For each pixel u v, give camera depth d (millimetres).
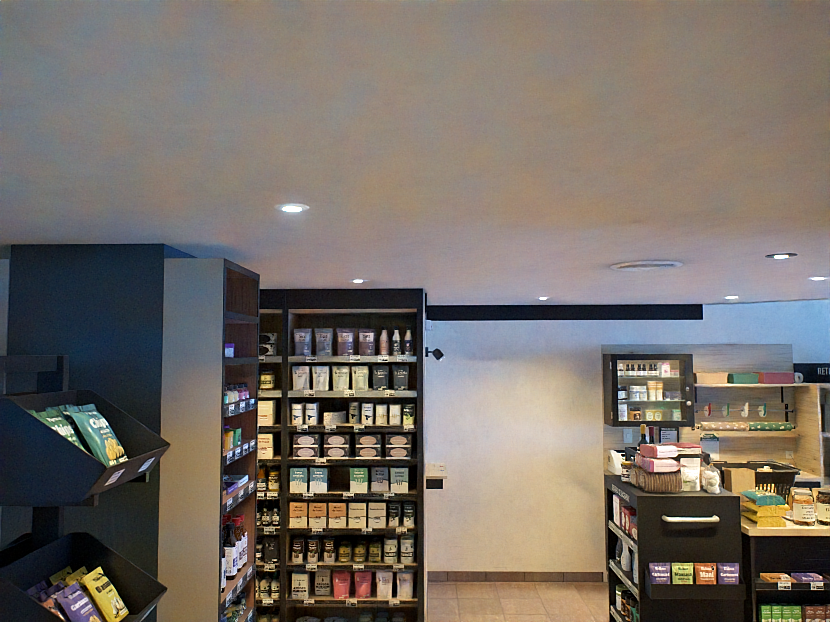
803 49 906
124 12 802
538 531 5630
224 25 835
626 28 846
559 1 780
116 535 2419
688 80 1008
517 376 5718
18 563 1796
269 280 3767
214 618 2392
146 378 2453
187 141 1292
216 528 2412
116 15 810
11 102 1089
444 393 5723
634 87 1034
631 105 1110
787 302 5708
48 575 1938
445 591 5376
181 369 2452
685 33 859
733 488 3814
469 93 1056
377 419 4220
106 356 2462
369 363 4543
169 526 2417
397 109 1125
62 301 2479
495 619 4810
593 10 801
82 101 1085
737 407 5647
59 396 2000
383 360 4200
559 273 3472
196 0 776
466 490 5666
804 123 1200
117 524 2421
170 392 2448
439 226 2169
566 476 5655
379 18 819
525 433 5686
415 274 3498
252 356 2953
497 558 5623
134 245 2486
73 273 2485
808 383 5533
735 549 3560
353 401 4529
